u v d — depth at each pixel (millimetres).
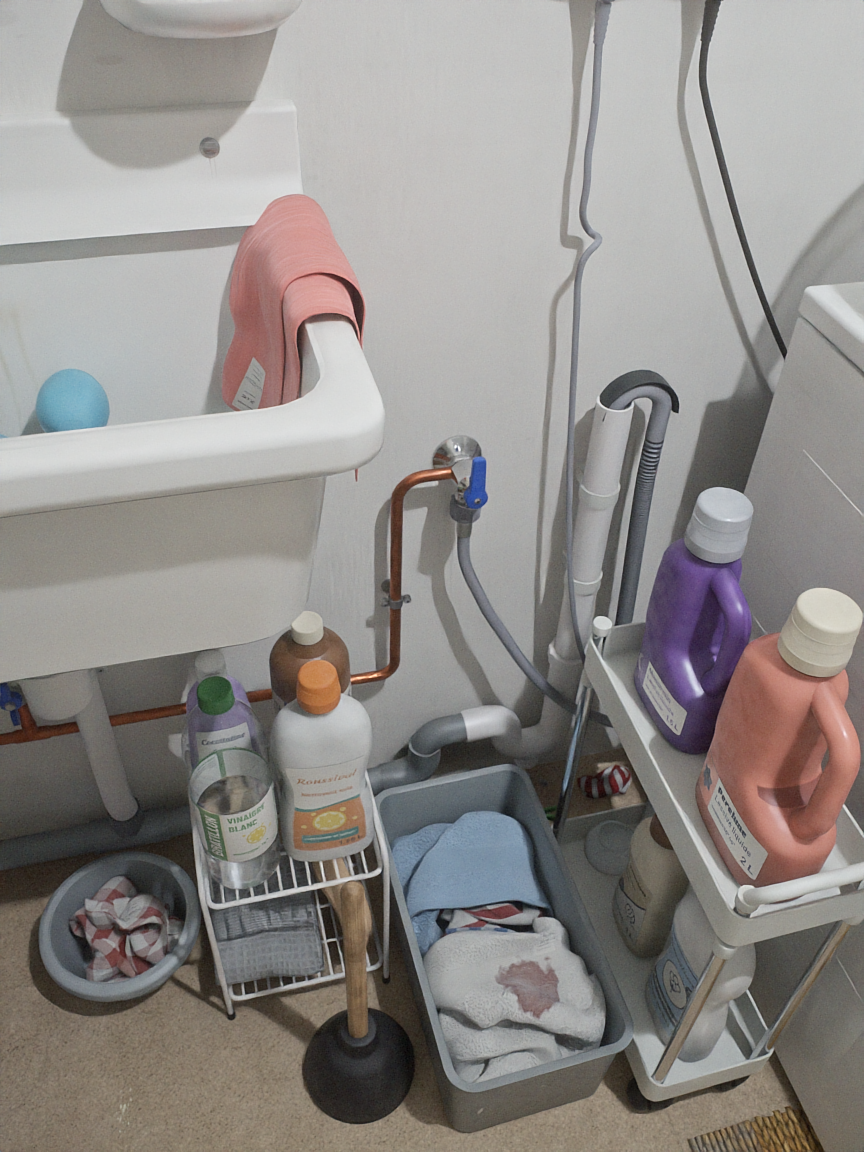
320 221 789
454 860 1278
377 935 1286
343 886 919
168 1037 1221
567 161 905
